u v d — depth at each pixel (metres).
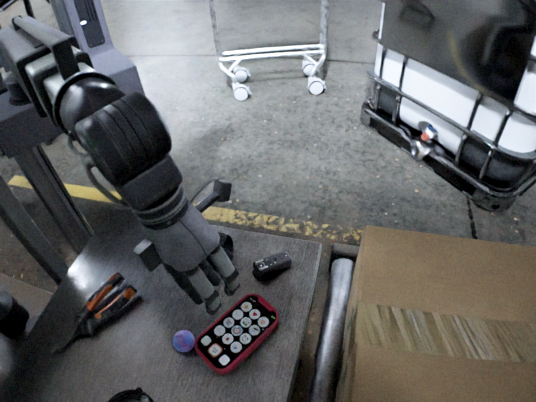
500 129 1.268
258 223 1.551
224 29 3.507
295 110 2.213
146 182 0.325
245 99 2.341
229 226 1.549
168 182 0.335
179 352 0.539
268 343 0.542
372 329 0.354
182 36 3.459
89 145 0.274
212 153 1.943
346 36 3.147
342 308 0.577
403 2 1.395
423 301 0.371
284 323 0.565
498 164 1.370
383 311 0.367
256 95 2.391
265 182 1.741
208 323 0.573
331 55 2.827
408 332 0.347
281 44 3.070
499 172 1.393
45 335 0.563
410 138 1.772
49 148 2.134
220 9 4.122
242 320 0.551
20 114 0.635
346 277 0.619
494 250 0.410
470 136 1.436
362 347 0.341
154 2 4.819
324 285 1.306
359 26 3.352
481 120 1.355
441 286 0.382
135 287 0.631
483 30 1.133
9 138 0.646
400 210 1.549
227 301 0.601
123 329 0.571
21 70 0.407
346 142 1.936
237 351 0.515
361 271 0.410
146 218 0.344
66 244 1.530
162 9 4.426
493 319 0.345
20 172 1.974
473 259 0.404
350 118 2.110
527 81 1.099
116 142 0.282
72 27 0.777
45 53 0.419
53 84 0.359
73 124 0.314
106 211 1.669
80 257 0.688
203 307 0.595
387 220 1.512
